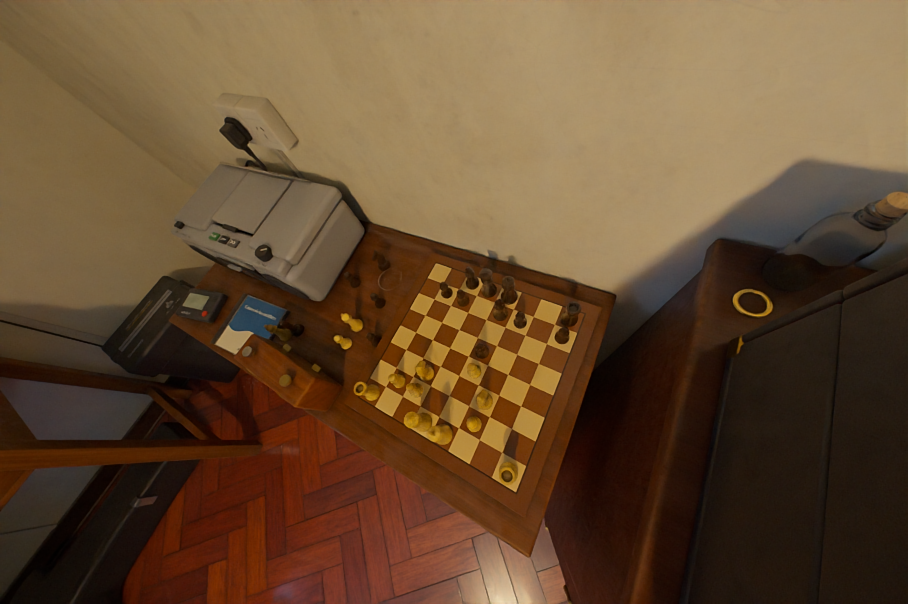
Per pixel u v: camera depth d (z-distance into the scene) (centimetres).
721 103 22.4
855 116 19.9
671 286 42.6
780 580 14.9
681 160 27.2
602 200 35.0
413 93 33.8
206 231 59.4
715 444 23.7
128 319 108.1
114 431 122.4
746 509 18.4
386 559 94.0
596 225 38.8
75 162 91.0
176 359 110.0
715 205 29.4
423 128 37.6
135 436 128.7
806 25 17.5
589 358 46.5
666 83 22.8
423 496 98.9
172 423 119.1
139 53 51.7
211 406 131.4
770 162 24.2
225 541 107.0
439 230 58.6
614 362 64.5
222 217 58.7
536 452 41.7
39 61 75.2
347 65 34.5
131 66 56.8
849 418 14.5
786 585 14.5
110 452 74.5
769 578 15.4
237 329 63.5
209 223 59.8
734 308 28.5
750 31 18.7
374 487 103.3
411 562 92.3
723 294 29.2
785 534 15.5
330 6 29.3
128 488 107.3
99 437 118.7
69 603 95.8
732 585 17.4
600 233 39.7
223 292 70.4
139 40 48.4
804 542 14.4
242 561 103.1
